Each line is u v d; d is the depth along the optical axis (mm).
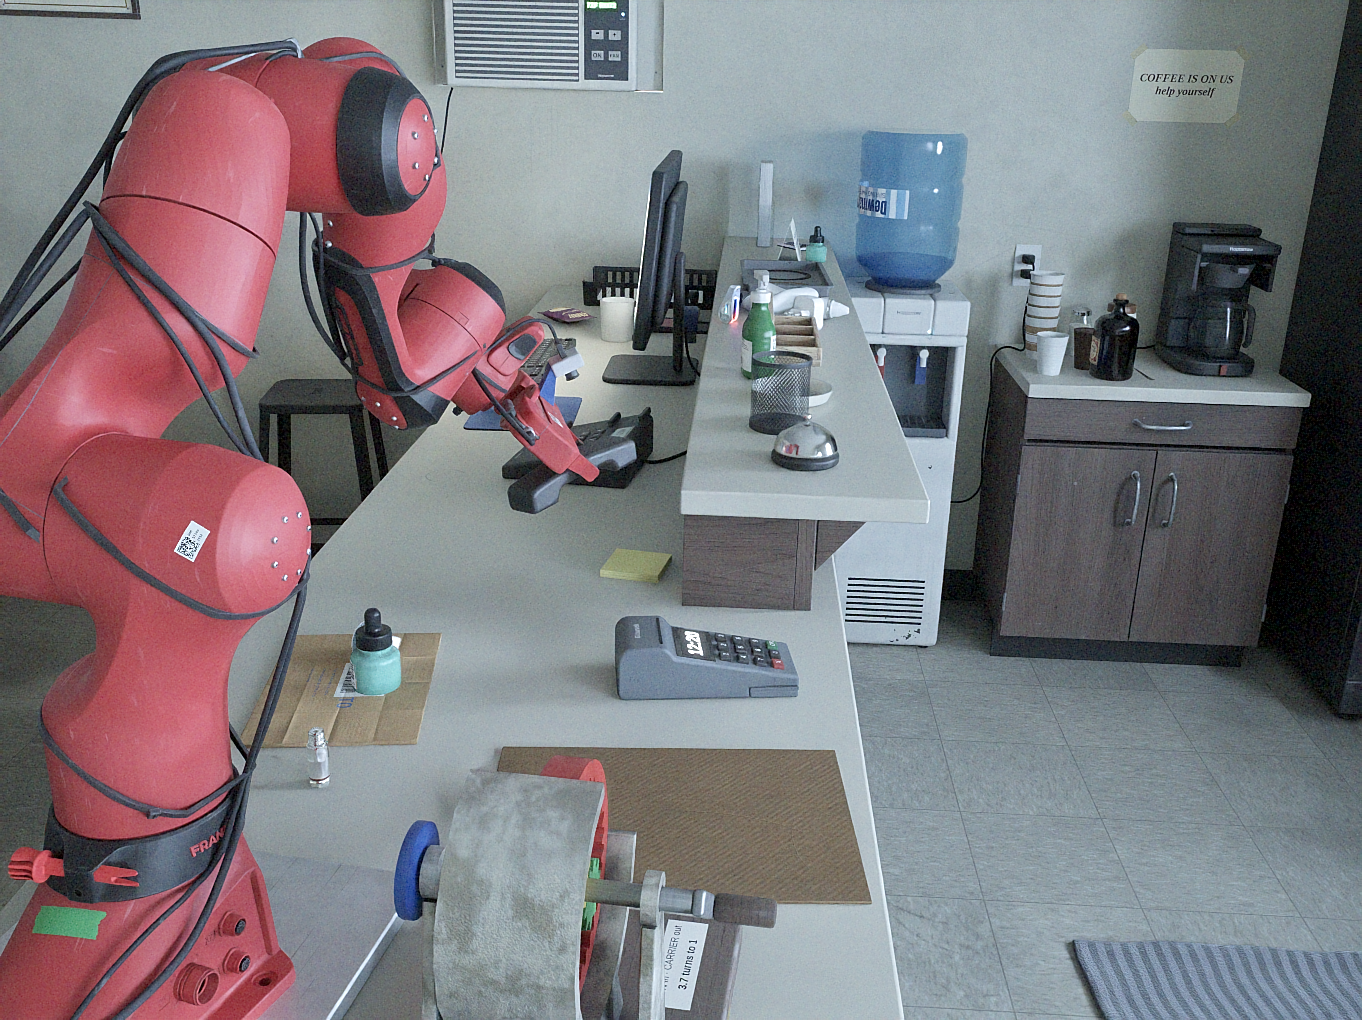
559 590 1561
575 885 686
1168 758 2990
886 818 2723
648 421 2056
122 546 716
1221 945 2346
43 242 799
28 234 3597
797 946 949
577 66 3249
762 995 899
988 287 3516
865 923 976
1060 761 2963
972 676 3359
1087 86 3329
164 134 784
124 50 3417
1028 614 3343
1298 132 3343
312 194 901
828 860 1046
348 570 1604
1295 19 3252
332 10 3357
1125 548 3269
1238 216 3421
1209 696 3289
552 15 3211
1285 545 3454
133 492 720
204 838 818
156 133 785
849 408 1816
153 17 3385
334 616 1474
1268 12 3250
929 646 3524
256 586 732
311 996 863
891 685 3299
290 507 749
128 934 784
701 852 1052
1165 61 3299
